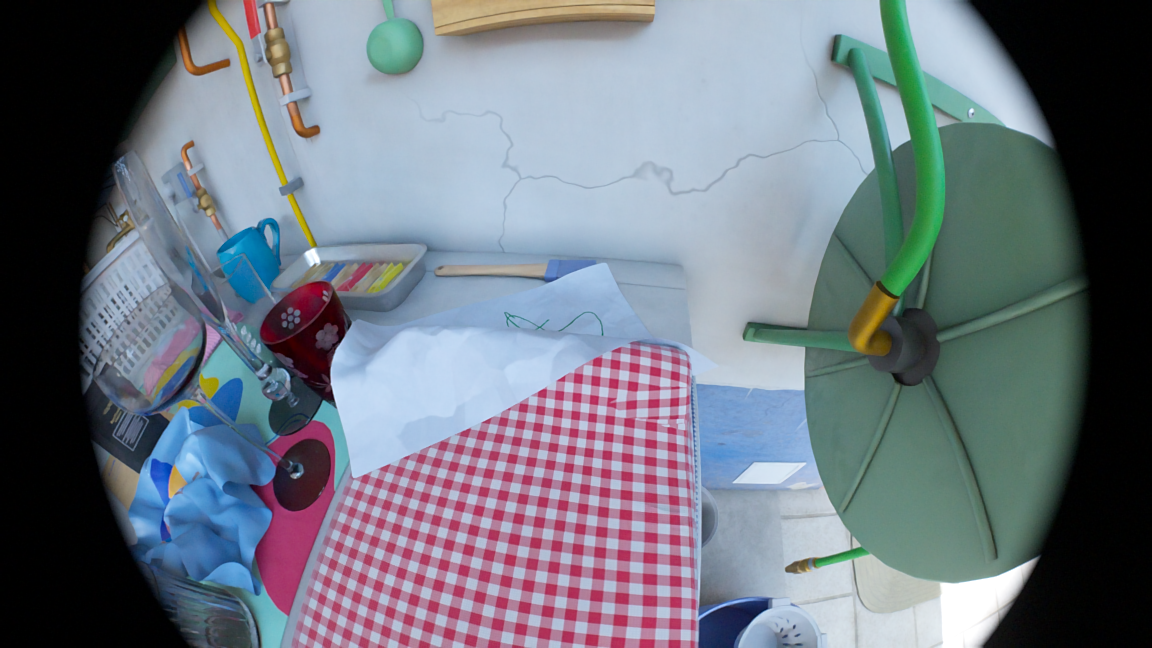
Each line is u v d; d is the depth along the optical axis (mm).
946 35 114
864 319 159
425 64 250
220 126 276
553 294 351
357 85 263
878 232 209
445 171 345
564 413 203
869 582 641
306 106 276
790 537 822
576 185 342
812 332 284
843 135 237
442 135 311
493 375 210
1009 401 80
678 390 200
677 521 156
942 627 417
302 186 369
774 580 732
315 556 153
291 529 162
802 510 880
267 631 101
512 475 177
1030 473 56
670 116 271
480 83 267
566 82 261
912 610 517
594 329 313
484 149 321
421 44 229
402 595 122
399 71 240
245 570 113
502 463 182
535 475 177
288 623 112
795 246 343
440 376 211
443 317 330
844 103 214
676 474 176
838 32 167
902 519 142
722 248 367
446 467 178
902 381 180
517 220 385
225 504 139
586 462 183
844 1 143
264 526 152
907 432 161
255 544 133
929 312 152
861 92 170
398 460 179
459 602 124
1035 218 61
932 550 106
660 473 177
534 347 212
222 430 163
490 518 158
